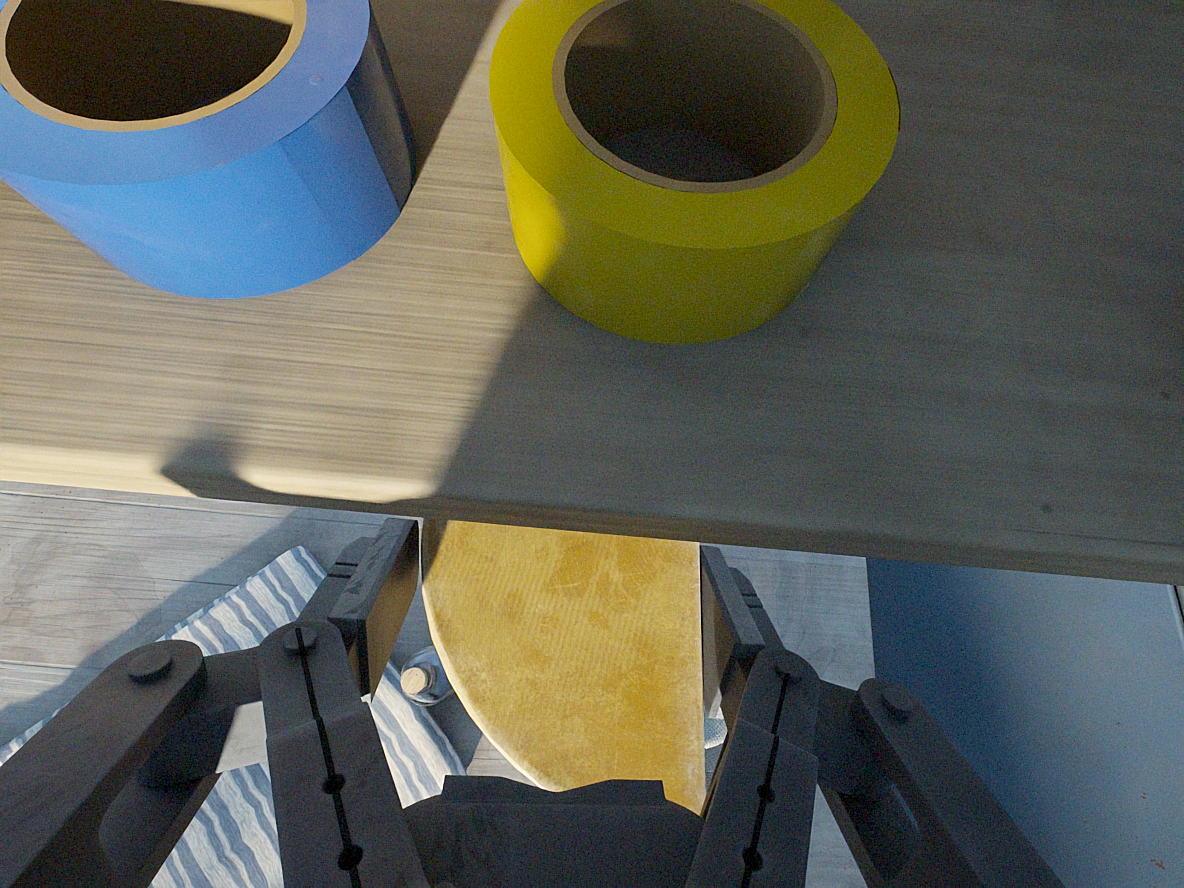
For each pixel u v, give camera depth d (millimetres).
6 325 68
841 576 455
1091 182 85
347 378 68
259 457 64
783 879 58
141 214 56
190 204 56
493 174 79
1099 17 99
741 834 62
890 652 929
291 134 56
